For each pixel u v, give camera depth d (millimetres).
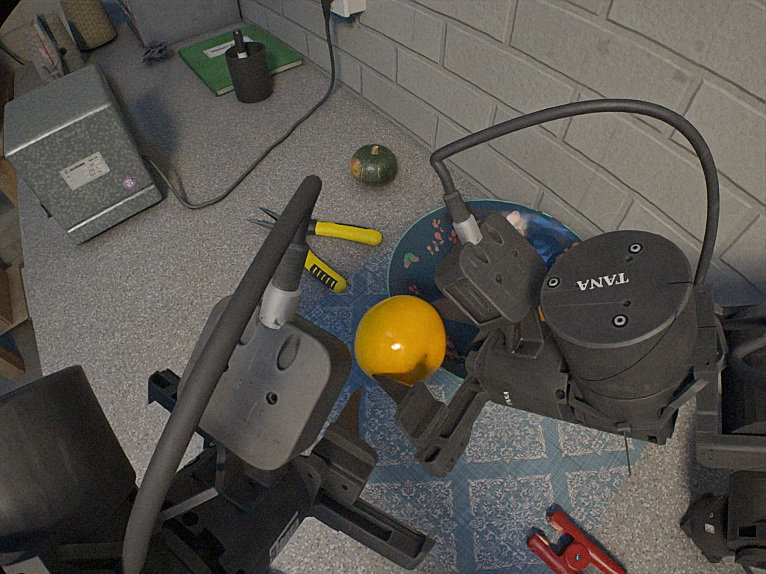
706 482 388
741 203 323
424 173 654
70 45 846
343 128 723
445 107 603
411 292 452
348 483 179
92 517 91
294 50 909
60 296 518
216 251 562
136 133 735
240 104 778
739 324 159
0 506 74
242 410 125
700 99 308
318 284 532
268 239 87
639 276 149
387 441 420
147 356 471
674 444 414
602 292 155
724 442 149
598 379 160
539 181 529
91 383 448
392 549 174
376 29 627
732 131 299
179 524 127
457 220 194
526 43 426
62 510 85
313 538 367
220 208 610
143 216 603
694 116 320
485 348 246
